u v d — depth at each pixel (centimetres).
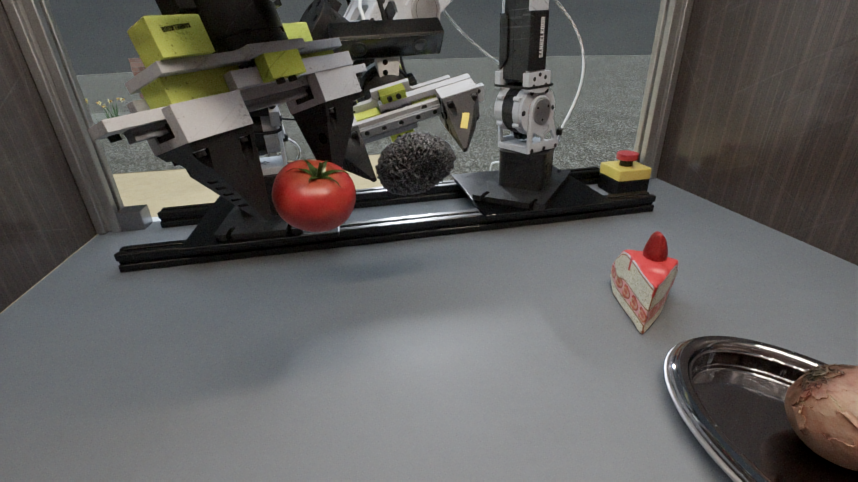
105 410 38.1
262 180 26.5
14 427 36.7
